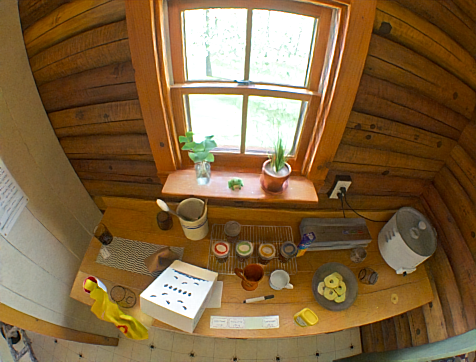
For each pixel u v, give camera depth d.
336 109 0.591
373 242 0.905
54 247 0.705
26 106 0.495
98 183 0.973
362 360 0.752
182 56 0.589
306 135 0.734
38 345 0.781
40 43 0.404
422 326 0.601
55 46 0.441
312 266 0.833
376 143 0.692
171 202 0.977
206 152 0.633
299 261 0.855
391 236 0.773
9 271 0.393
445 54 0.355
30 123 0.538
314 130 0.691
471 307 0.329
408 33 0.365
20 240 0.491
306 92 0.623
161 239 0.918
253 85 0.631
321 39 0.510
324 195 0.949
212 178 0.810
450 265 0.568
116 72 0.547
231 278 0.796
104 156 0.815
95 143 0.765
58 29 0.387
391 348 0.756
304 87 0.648
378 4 0.330
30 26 0.345
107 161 0.864
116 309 0.566
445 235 0.644
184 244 0.907
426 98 0.522
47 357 0.737
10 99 0.398
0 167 0.399
